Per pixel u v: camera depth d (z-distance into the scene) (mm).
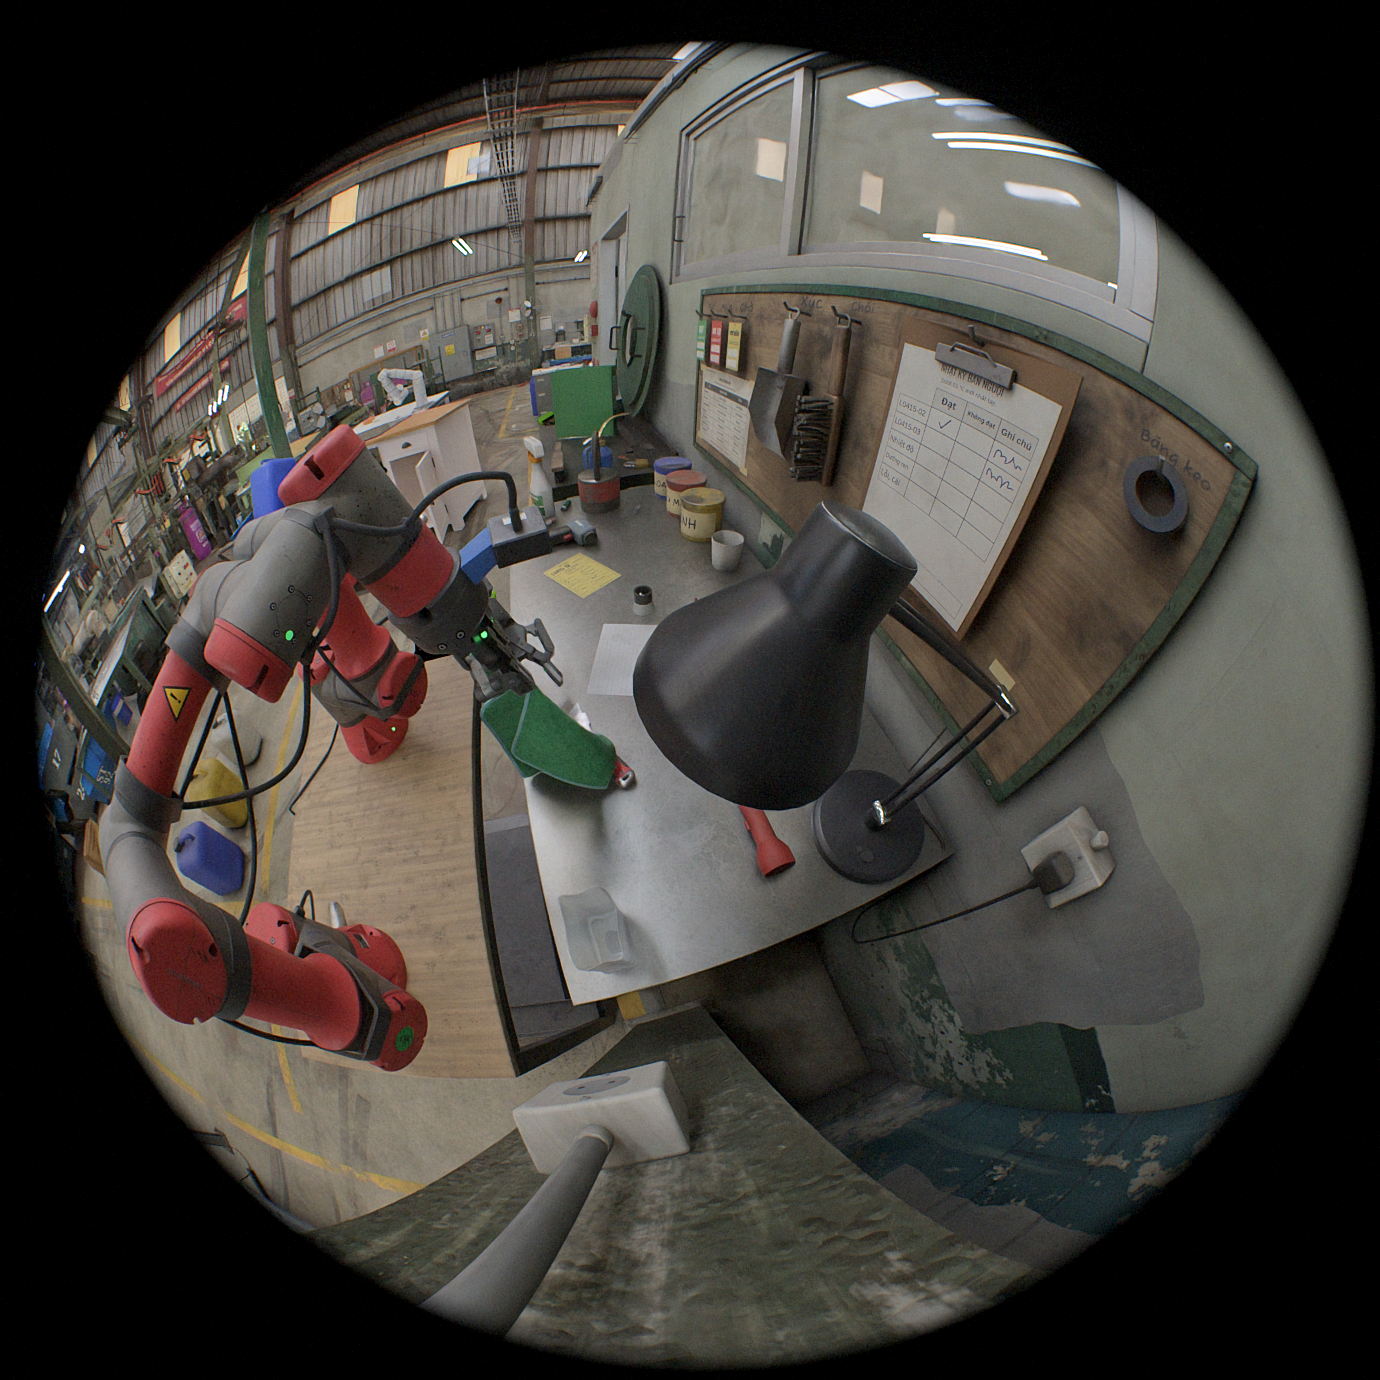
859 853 500
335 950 246
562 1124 126
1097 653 267
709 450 974
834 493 583
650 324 979
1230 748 139
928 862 510
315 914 382
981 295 212
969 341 238
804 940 1179
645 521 1006
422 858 471
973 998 494
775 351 566
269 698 139
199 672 125
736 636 180
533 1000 819
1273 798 85
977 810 480
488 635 315
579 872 487
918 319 274
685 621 204
